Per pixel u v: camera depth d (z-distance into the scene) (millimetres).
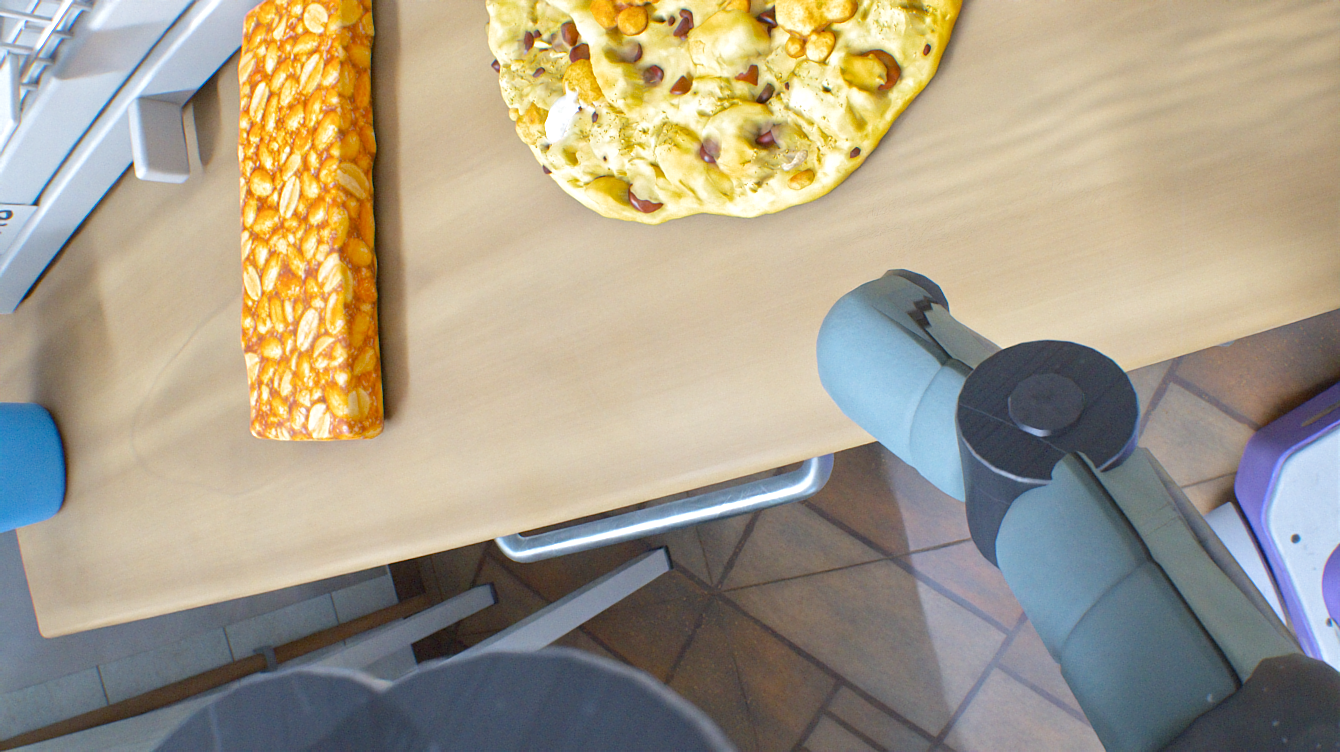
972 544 1002
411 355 202
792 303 159
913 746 1051
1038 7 134
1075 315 136
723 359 166
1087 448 65
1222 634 52
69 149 233
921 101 145
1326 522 614
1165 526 61
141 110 220
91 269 279
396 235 202
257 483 235
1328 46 112
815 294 157
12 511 275
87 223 279
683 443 171
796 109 142
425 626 1183
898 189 148
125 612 286
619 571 1087
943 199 145
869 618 1066
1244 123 121
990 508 72
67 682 829
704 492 1156
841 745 1095
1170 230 128
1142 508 62
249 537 240
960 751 1023
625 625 1230
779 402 162
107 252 272
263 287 204
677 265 169
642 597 1213
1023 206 139
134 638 933
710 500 299
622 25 149
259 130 202
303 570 229
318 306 195
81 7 182
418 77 196
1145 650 54
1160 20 125
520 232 185
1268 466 664
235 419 238
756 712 1147
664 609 1199
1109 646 56
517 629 884
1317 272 117
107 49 198
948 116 143
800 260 157
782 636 1122
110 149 239
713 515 299
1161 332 130
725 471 168
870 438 156
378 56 202
